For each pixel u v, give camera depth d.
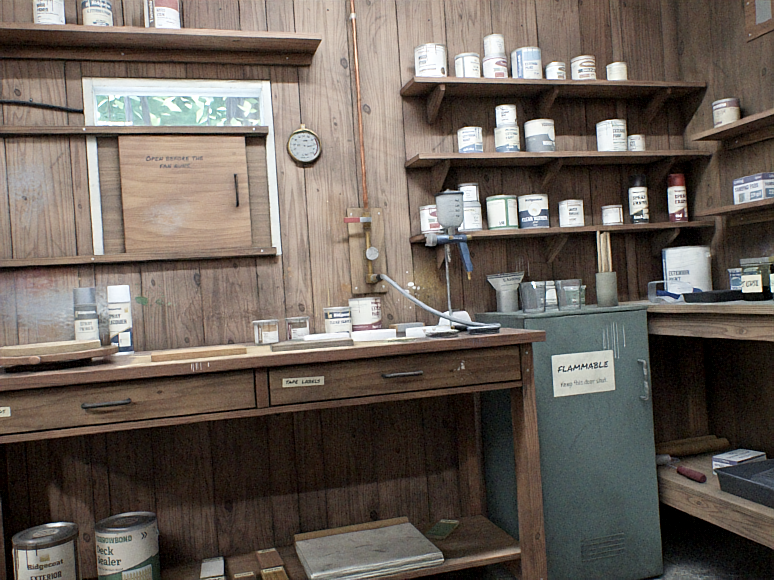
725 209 2.462
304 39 2.310
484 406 2.566
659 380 2.821
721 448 2.666
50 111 2.231
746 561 2.413
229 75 2.383
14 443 2.190
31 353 1.760
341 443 2.469
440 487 2.565
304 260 2.443
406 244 2.543
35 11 2.123
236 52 2.371
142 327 2.297
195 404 1.770
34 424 1.670
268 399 1.819
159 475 2.304
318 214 2.458
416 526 2.394
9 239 2.195
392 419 2.520
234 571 2.101
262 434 2.396
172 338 2.321
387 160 2.529
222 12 2.380
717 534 2.678
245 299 2.387
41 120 2.224
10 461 2.187
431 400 2.561
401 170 2.542
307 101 2.453
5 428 1.653
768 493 1.992
